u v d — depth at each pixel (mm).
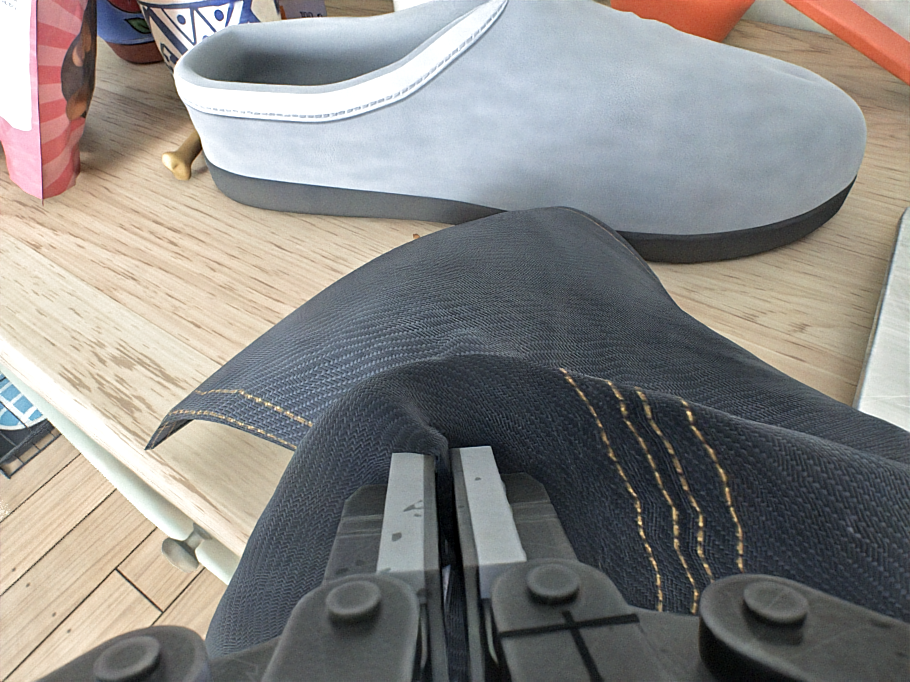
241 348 199
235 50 248
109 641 51
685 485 86
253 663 55
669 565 92
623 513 94
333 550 74
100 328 209
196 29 276
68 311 216
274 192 240
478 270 134
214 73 240
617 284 146
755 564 82
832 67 317
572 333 126
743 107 190
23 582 1004
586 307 133
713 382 129
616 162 193
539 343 120
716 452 83
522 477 91
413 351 114
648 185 195
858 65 318
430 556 64
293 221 246
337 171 225
